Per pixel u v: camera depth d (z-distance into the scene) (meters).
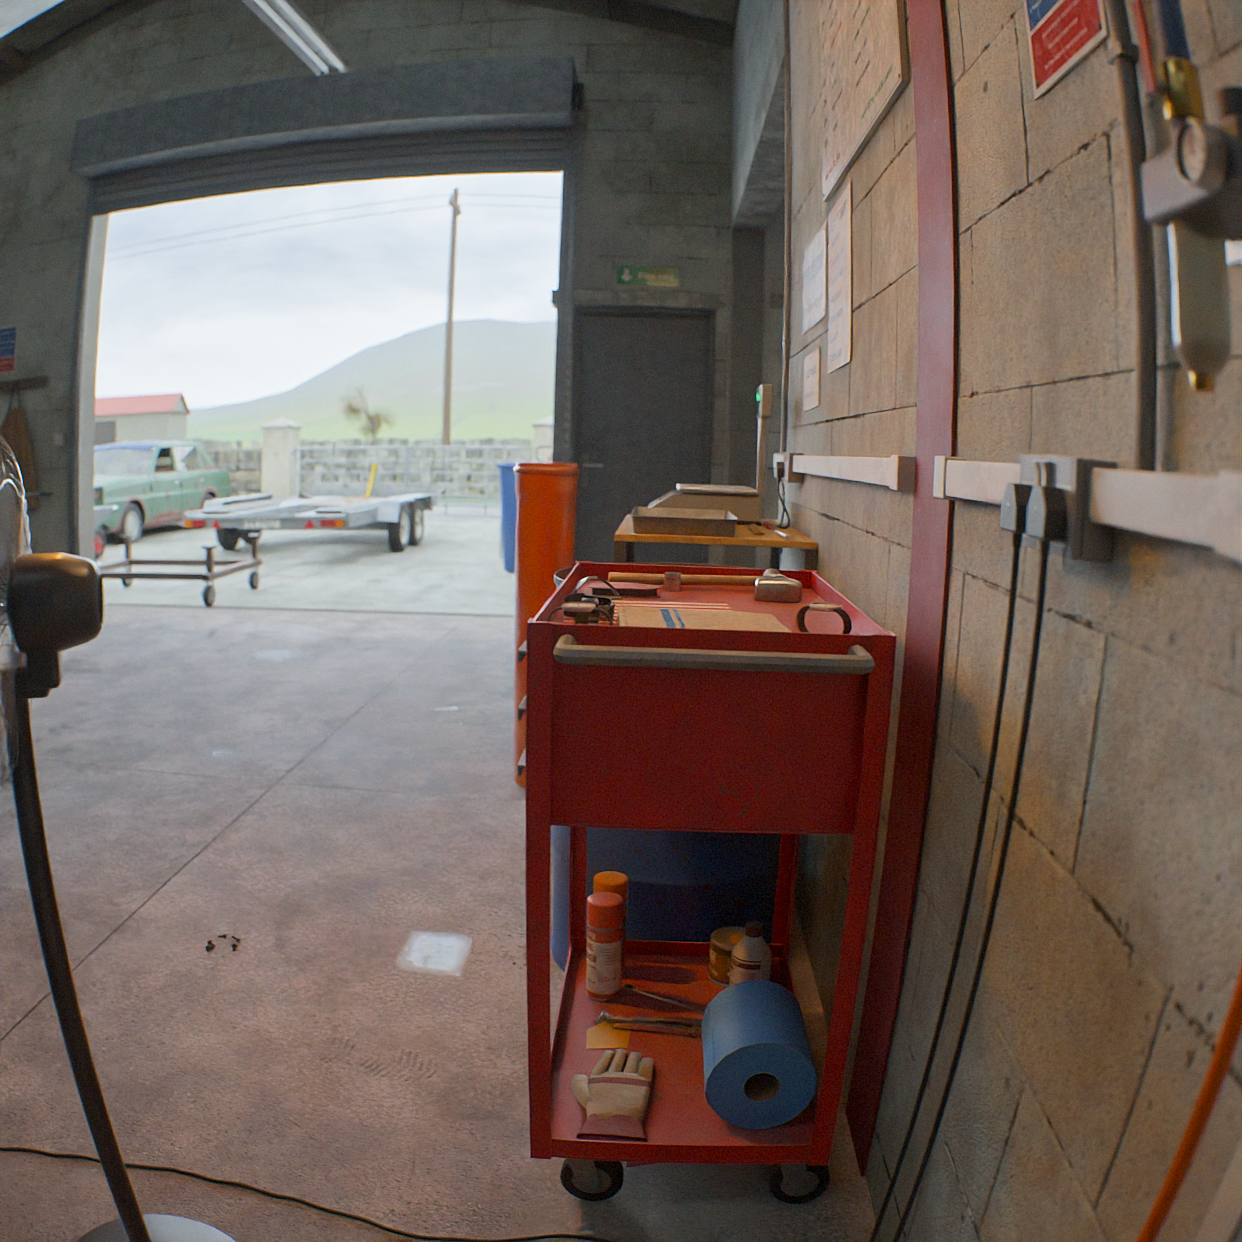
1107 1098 0.697
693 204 6.202
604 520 6.775
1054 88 0.834
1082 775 0.847
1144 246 0.660
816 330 2.555
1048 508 0.798
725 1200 1.455
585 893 2.039
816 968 2.203
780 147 4.215
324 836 2.966
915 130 1.388
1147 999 0.661
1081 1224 0.685
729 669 1.161
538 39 6.008
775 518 6.423
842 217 2.089
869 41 1.634
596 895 1.862
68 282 6.403
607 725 1.289
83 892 2.392
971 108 1.120
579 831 2.015
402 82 5.717
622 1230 1.379
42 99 6.108
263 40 6.029
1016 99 0.949
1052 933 0.877
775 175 4.706
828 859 2.165
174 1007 1.912
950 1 1.138
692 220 6.223
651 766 1.296
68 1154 1.346
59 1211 1.202
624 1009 1.831
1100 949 0.763
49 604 0.897
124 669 5.039
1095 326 0.810
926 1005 1.290
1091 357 0.825
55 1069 1.595
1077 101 0.782
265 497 12.416
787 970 1.947
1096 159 0.761
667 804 1.305
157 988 1.978
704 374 6.574
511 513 9.430
